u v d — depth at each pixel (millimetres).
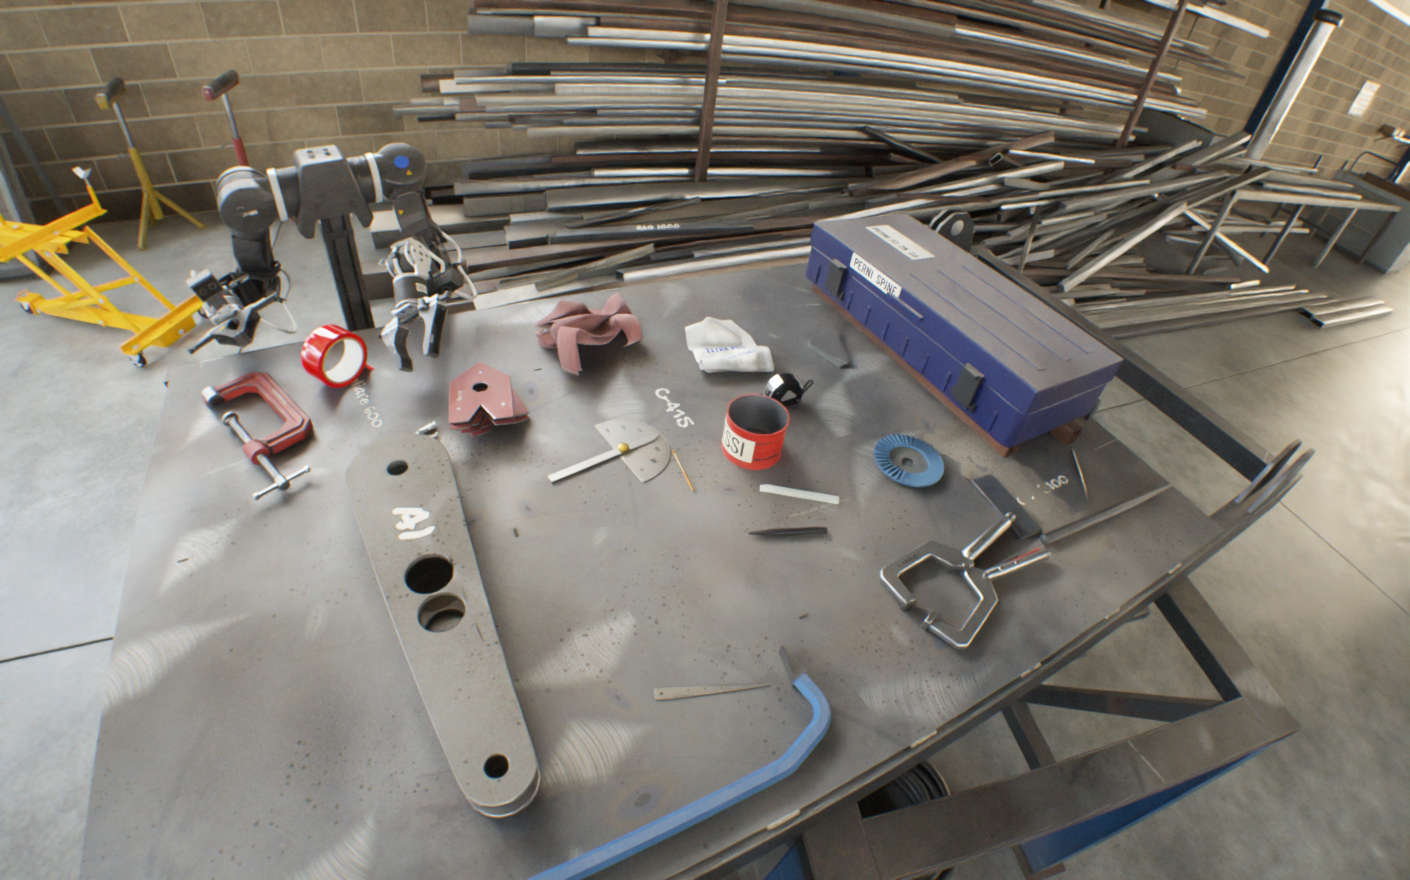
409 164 1216
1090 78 4460
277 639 679
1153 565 971
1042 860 1376
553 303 1309
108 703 583
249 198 1046
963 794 760
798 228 3387
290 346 1089
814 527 929
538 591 794
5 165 2465
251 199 1049
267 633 682
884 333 1266
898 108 4087
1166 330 3913
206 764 562
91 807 508
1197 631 1004
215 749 575
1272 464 1083
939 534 965
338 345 1110
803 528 924
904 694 753
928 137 4220
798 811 632
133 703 589
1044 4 3987
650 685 721
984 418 1098
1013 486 1072
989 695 765
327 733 613
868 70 3666
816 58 3523
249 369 1026
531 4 2769
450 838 561
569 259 2942
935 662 792
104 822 501
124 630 646
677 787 636
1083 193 4200
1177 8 4217
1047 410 1060
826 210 3633
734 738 686
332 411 979
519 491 915
